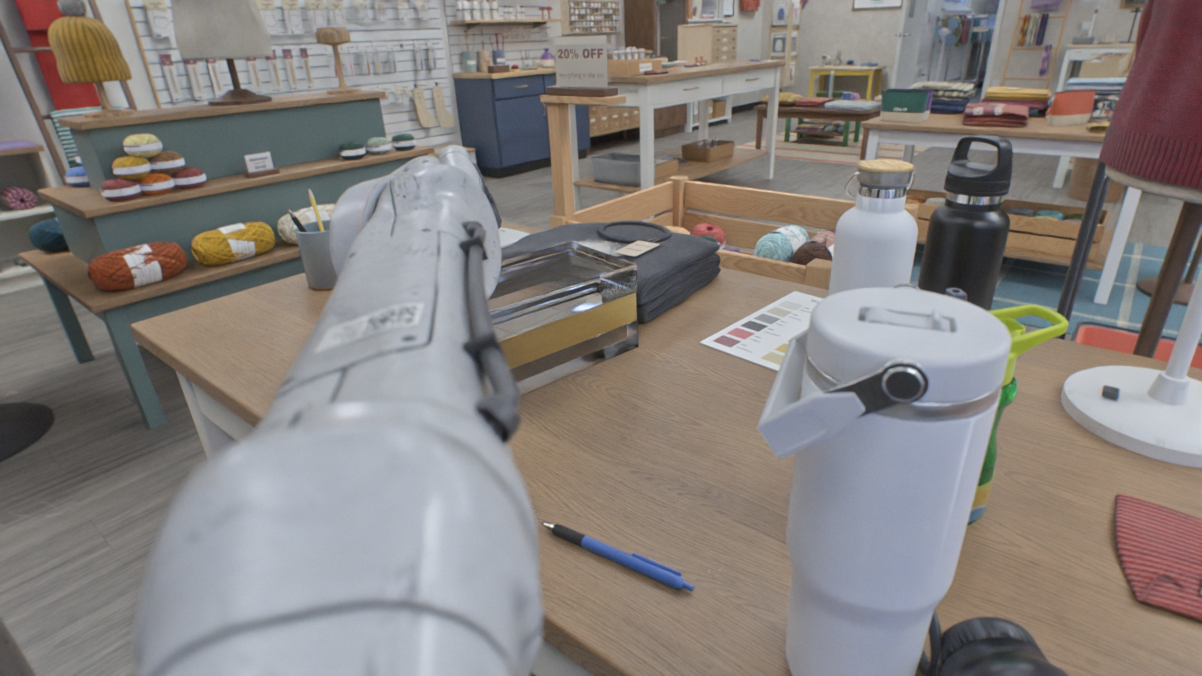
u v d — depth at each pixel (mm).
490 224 409
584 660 445
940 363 269
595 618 456
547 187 5257
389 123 5178
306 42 4524
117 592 1480
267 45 2419
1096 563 486
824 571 337
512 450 644
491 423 162
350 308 229
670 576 477
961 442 287
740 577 486
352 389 165
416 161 562
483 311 225
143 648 105
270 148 2480
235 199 2289
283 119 2491
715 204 1864
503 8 5754
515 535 129
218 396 796
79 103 3622
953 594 465
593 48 1343
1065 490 562
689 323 909
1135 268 3138
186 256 2211
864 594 327
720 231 1769
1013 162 5562
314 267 1058
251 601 100
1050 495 557
